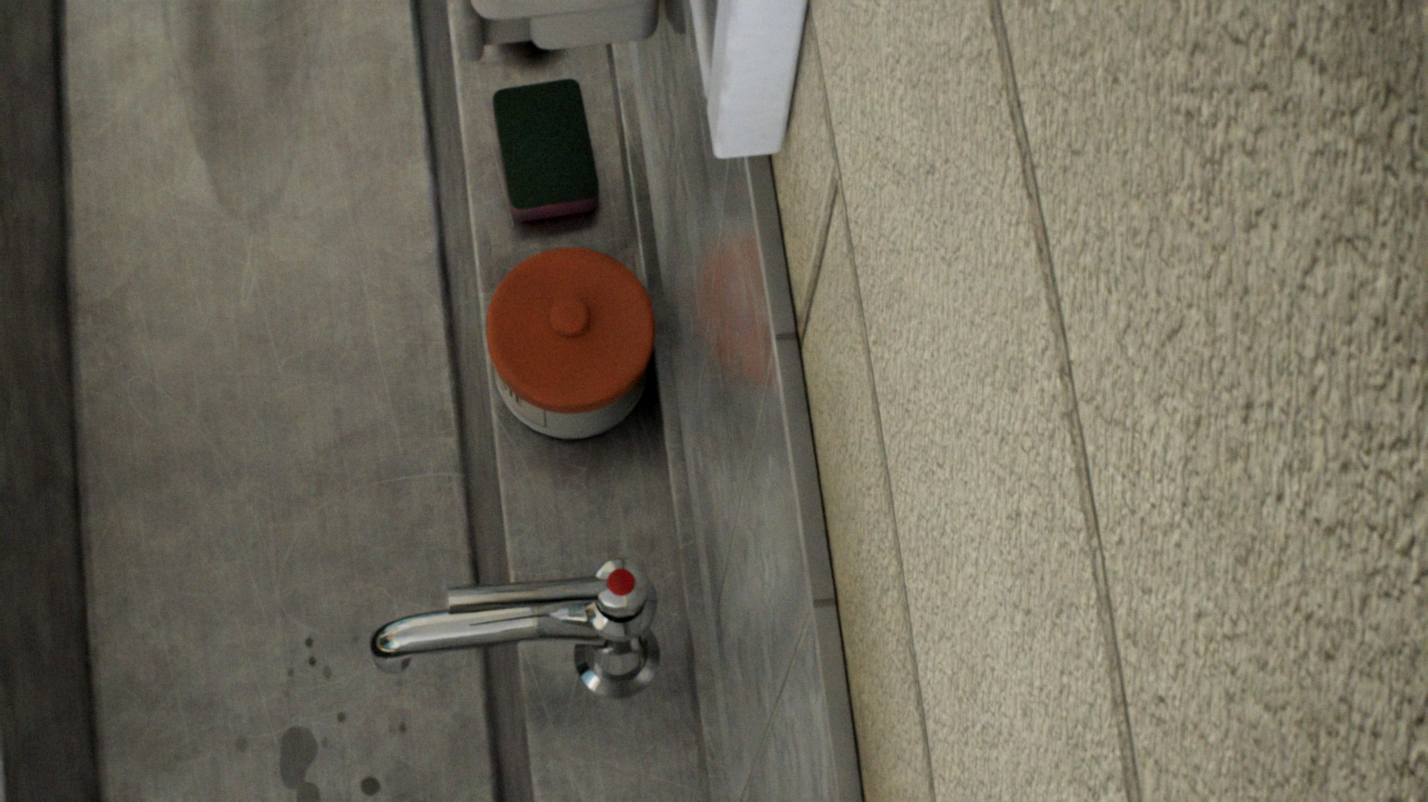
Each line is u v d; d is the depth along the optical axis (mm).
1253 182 355
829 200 803
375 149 1694
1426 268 289
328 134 1698
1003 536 578
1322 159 323
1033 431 533
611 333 1383
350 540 1618
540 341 1382
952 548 649
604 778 1382
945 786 697
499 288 1391
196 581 1613
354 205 1683
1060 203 482
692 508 1372
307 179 1689
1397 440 306
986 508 596
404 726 1582
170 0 1731
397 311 1661
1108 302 453
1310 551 348
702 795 1378
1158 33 395
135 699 1592
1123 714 475
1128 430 449
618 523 1423
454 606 1233
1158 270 415
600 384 1374
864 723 856
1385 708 320
